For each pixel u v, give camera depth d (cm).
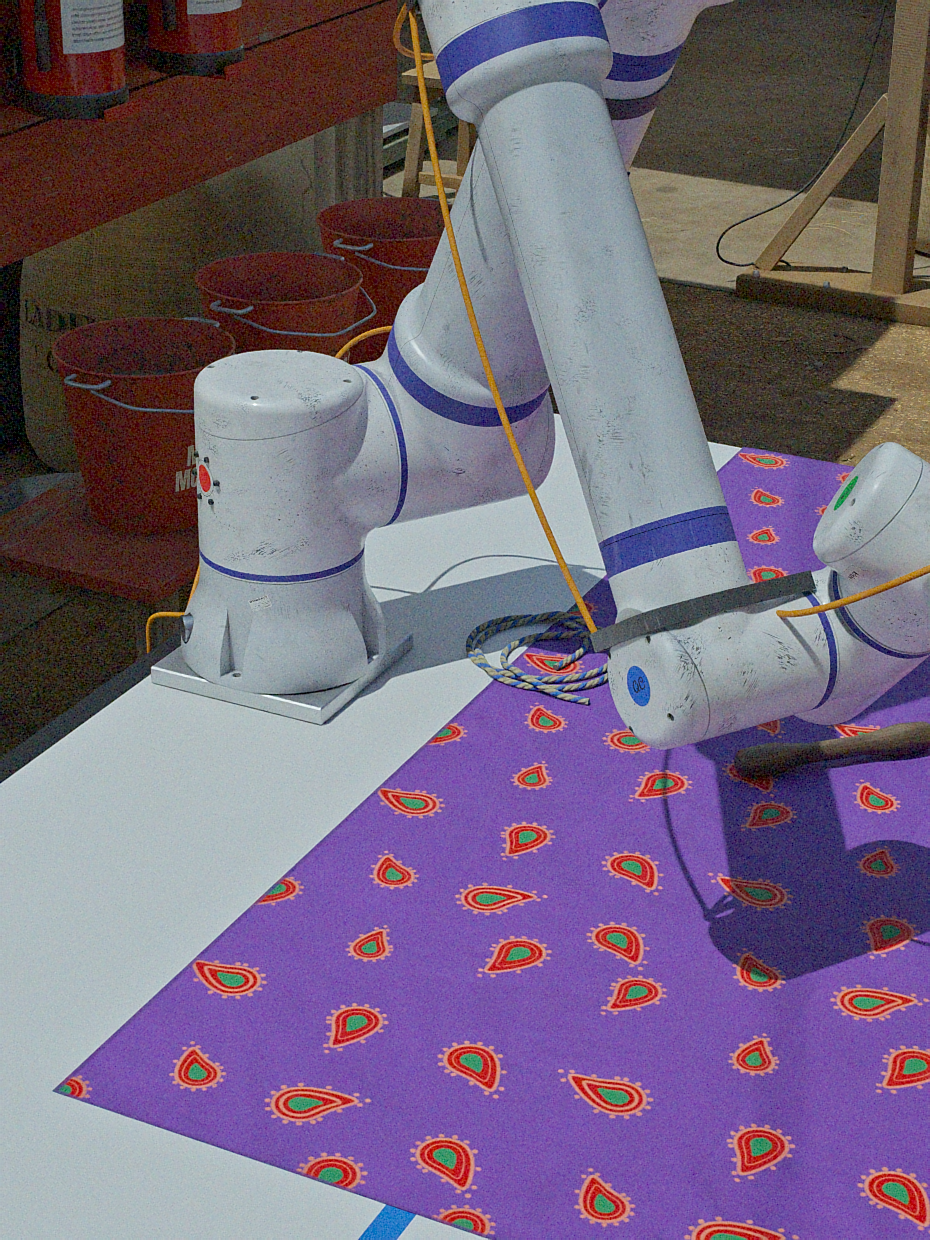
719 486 171.6
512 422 219.5
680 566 167.8
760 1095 170.2
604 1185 160.9
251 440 213.4
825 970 184.8
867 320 561.9
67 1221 157.0
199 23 357.2
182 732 218.9
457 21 171.7
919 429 496.5
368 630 227.0
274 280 402.8
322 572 220.0
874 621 169.5
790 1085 171.3
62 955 185.4
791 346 543.9
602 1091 170.4
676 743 168.3
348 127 447.2
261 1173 161.7
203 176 393.8
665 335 171.1
